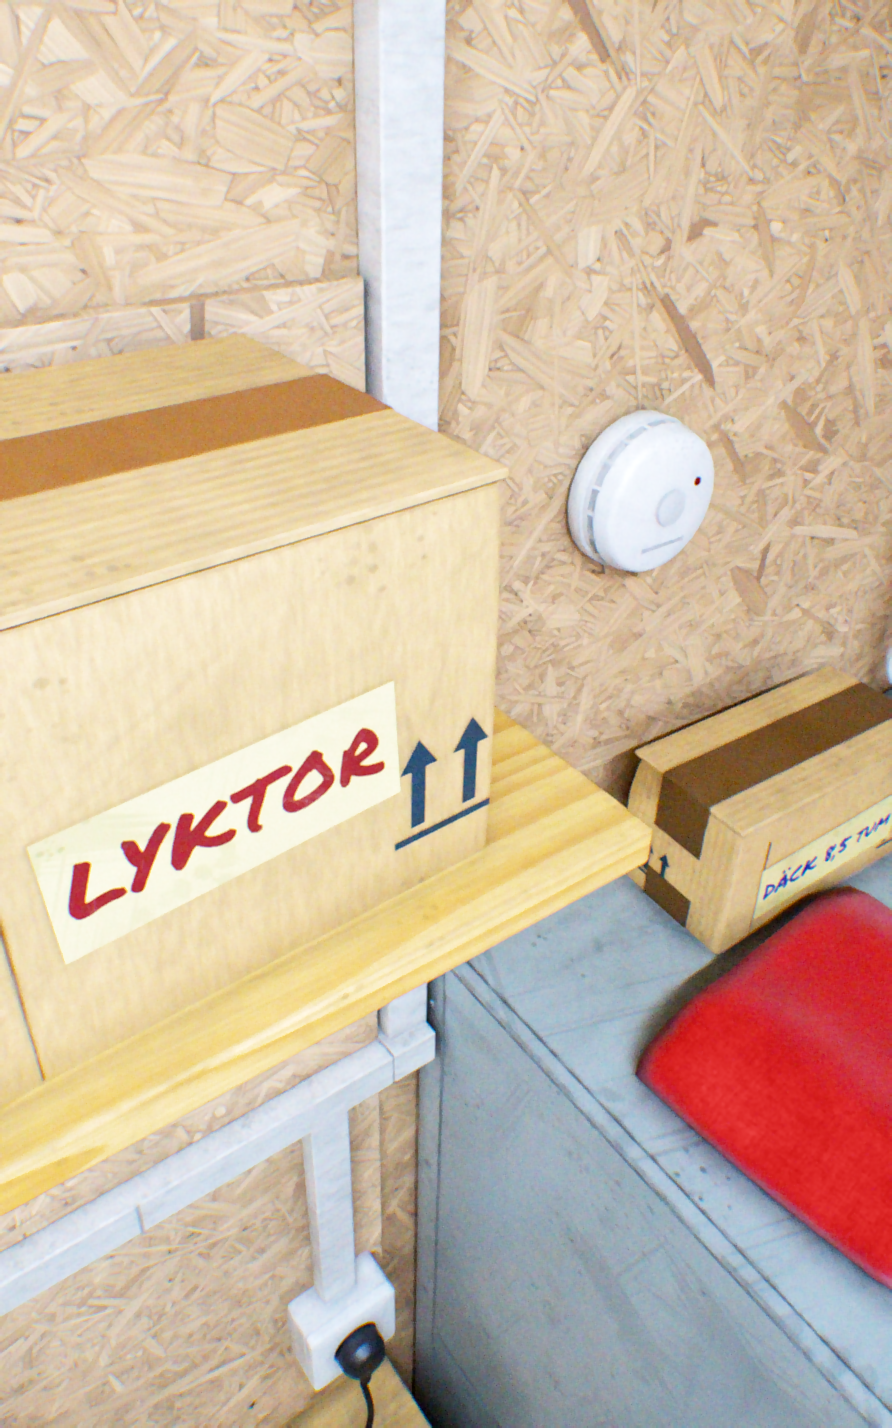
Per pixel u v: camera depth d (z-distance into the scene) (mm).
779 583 895
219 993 389
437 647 378
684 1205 644
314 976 396
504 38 520
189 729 325
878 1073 674
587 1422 849
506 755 508
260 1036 375
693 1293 656
